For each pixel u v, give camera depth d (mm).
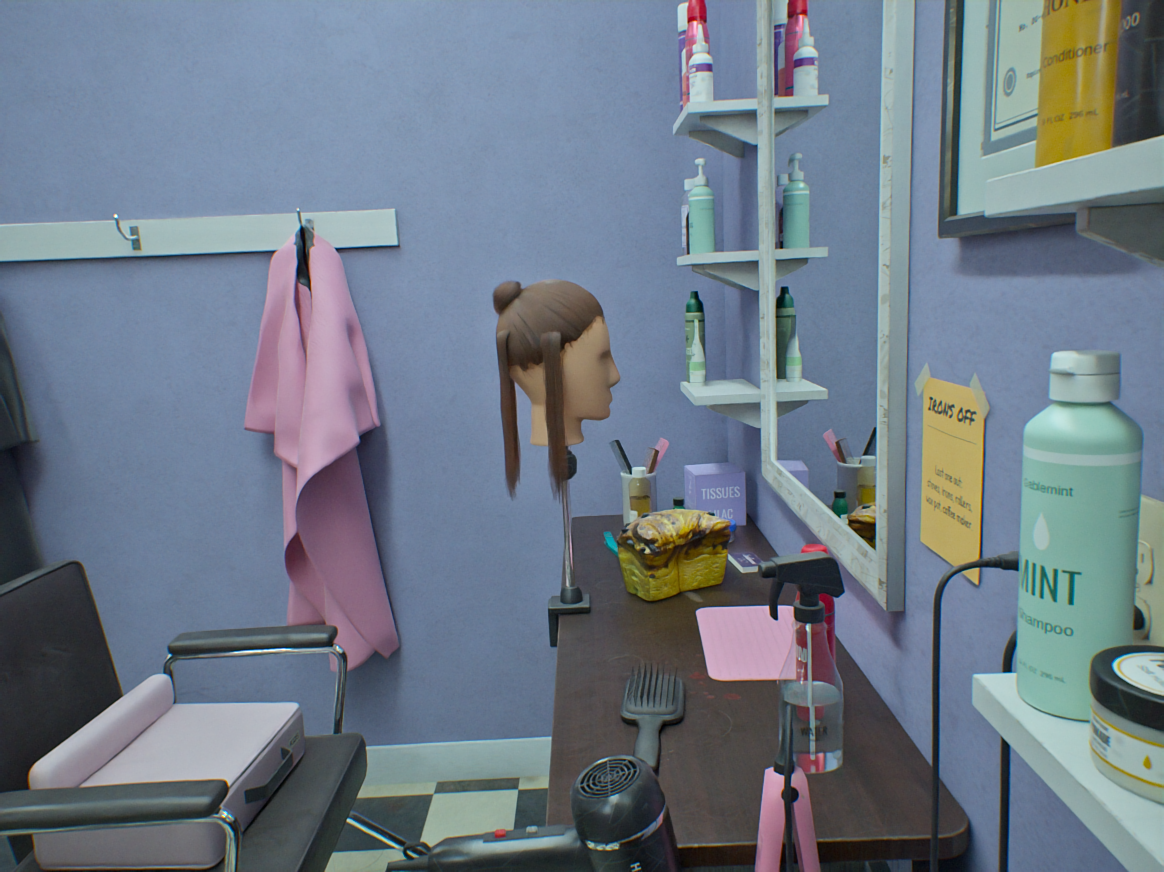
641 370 2380
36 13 2224
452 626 2501
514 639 2508
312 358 2156
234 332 2358
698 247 1888
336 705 1878
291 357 2201
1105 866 695
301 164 2286
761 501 1980
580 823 818
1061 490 471
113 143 2276
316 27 2231
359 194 2299
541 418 1484
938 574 987
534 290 1449
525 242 2321
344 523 2289
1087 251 672
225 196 2299
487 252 2325
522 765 2557
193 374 2376
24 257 2304
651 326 2360
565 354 1430
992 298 827
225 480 2426
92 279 2333
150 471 2420
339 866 2216
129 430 2401
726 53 2161
